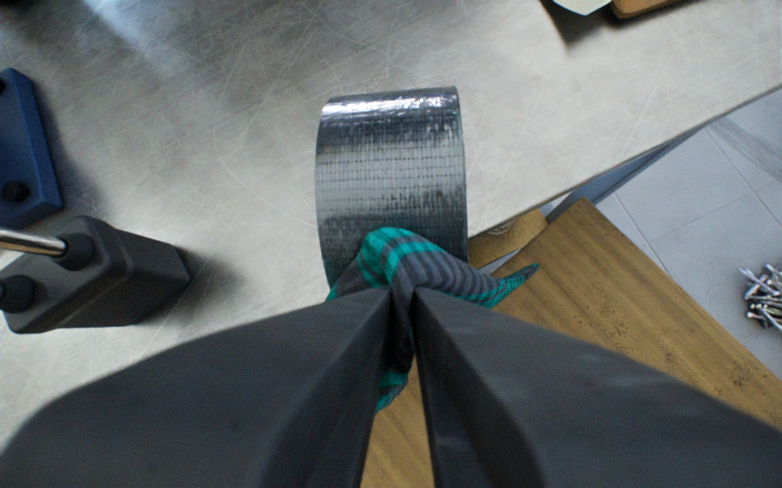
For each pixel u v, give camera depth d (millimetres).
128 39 273
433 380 76
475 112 225
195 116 251
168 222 238
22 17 291
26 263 173
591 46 223
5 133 253
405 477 364
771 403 336
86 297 172
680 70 213
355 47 245
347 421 69
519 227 898
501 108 223
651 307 364
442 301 78
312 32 252
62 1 289
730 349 348
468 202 214
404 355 91
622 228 1056
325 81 243
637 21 222
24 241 145
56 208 248
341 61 244
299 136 238
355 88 239
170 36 268
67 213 250
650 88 213
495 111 223
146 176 247
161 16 273
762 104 1071
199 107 252
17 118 254
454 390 52
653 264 372
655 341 358
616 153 208
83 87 269
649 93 213
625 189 1076
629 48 219
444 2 243
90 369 226
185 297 226
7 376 232
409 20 243
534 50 227
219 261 228
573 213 392
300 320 59
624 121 211
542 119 218
